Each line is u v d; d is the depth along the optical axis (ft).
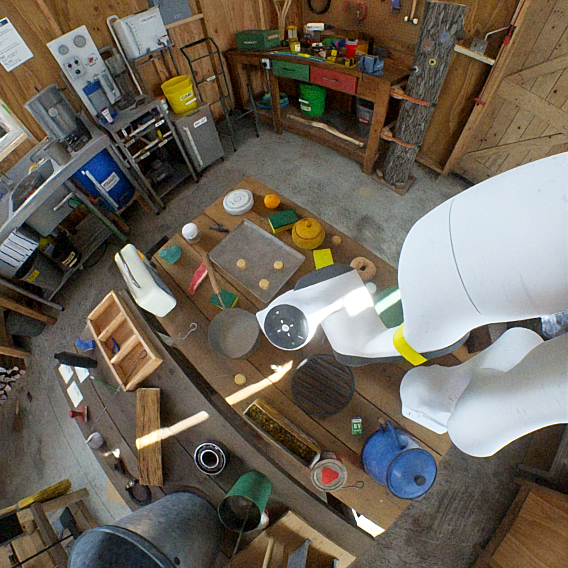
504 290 0.363
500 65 3.149
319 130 6.751
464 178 6.363
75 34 2.672
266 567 1.045
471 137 5.241
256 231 2.840
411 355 0.782
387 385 2.022
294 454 1.638
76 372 2.248
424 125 4.523
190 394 2.158
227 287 2.552
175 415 2.062
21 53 2.279
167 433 1.977
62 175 3.497
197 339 2.313
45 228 3.835
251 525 1.250
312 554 1.368
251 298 2.482
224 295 2.429
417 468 1.190
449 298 0.489
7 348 3.884
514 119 3.965
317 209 6.101
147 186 5.591
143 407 1.973
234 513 1.383
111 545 0.969
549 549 1.400
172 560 0.814
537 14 2.008
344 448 1.802
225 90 7.322
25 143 3.501
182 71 5.662
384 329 1.150
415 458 1.243
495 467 3.126
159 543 0.880
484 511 2.743
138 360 2.213
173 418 2.048
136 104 4.214
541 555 1.421
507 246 0.334
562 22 1.812
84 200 4.303
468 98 4.458
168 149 7.305
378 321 1.191
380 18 3.995
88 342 2.354
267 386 2.089
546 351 0.621
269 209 3.000
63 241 4.793
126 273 2.122
